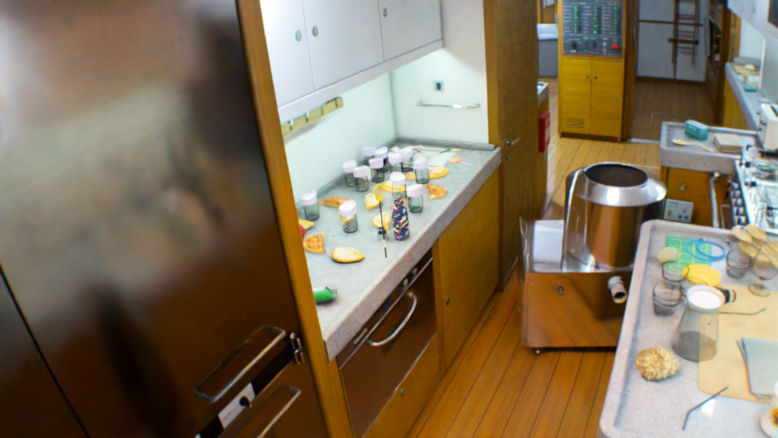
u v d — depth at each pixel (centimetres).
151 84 88.7
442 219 217.2
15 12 63.2
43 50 68.8
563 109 541.8
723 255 167.5
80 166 78.5
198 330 107.7
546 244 264.3
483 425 229.7
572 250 250.3
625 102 517.6
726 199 250.8
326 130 244.7
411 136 302.0
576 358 261.0
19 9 63.7
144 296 94.0
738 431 104.1
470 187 242.6
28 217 71.2
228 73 105.2
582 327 253.4
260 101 113.7
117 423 90.1
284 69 162.5
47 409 76.3
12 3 62.4
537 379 251.5
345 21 187.6
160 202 94.8
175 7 90.0
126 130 85.7
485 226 276.8
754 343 126.7
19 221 69.8
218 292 111.8
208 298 109.3
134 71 84.9
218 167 107.0
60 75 72.4
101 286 85.1
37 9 66.3
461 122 283.0
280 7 155.7
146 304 94.6
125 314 90.4
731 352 127.0
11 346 70.0
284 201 126.2
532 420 228.6
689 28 701.5
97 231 83.2
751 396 112.1
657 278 162.7
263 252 123.7
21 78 66.5
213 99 102.8
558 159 503.8
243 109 110.9
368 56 205.2
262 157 118.7
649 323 143.7
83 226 80.6
